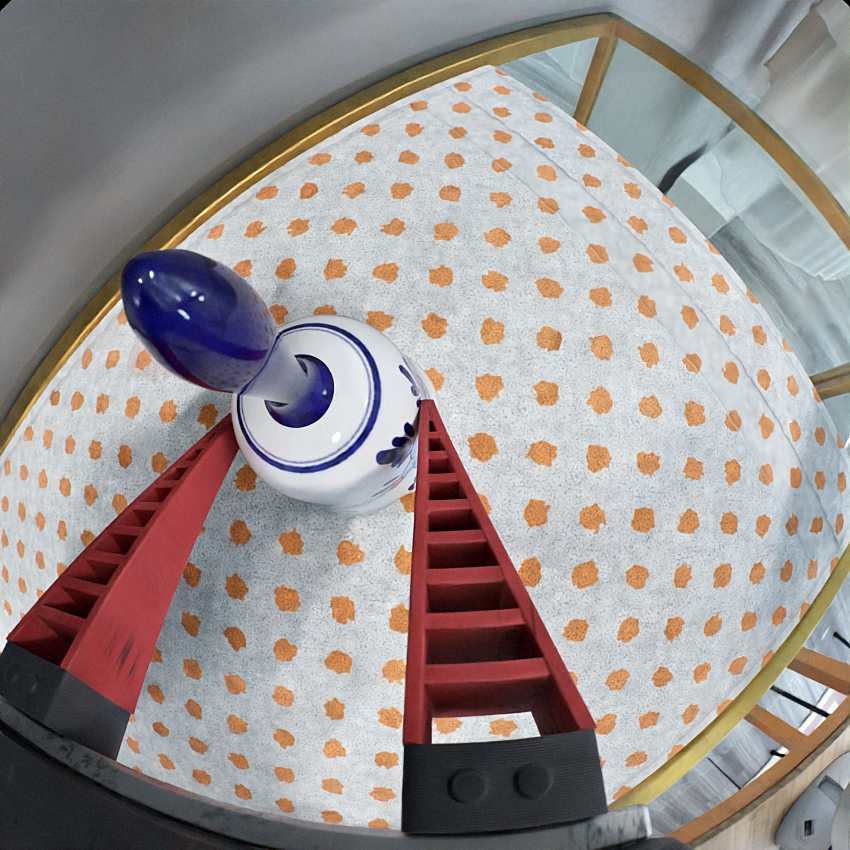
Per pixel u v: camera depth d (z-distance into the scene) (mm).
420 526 75
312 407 93
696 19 278
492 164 184
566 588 156
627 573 156
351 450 99
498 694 52
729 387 165
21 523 168
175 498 87
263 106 181
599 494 161
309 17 140
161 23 92
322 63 176
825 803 192
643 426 164
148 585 72
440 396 169
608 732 146
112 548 76
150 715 151
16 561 164
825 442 159
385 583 159
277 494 165
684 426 163
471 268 176
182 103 143
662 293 172
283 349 68
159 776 145
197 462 100
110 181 150
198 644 157
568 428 165
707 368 167
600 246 176
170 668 155
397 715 151
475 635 58
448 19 187
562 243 177
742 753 948
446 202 181
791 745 450
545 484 163
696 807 922
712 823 271
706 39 336
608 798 139
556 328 171
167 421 172
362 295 176
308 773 147
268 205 185
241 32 126
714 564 154
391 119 192
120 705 54
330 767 147
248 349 54
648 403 165
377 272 177
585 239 177
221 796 144
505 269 176
